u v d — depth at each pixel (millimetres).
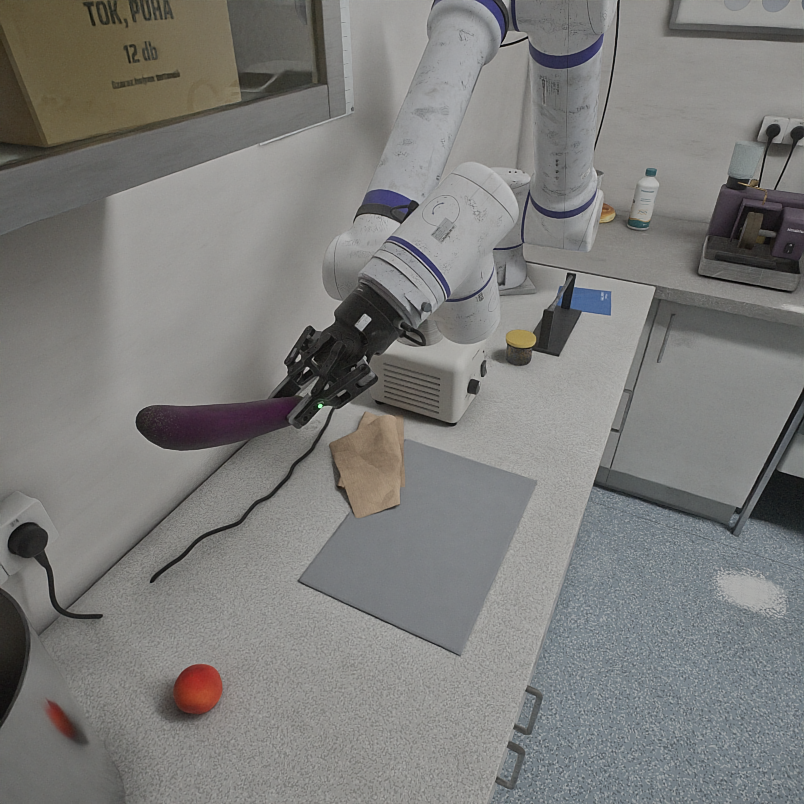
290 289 1099
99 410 775
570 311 1486
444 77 859
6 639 543
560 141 1148
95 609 801
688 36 1775
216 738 665
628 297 1568
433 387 1078
